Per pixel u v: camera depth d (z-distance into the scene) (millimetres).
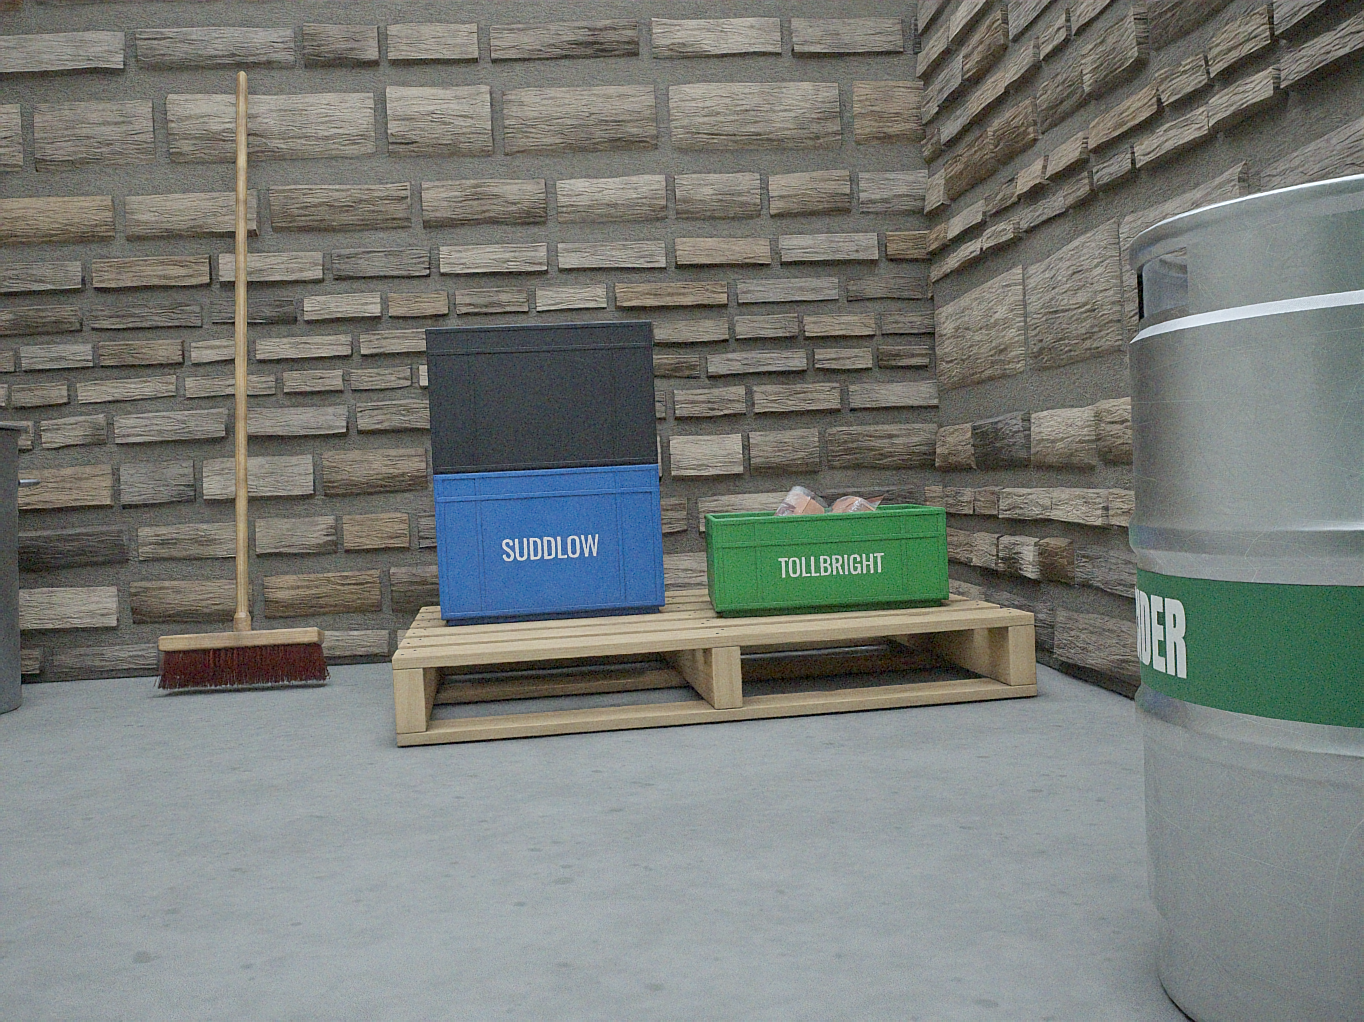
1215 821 794
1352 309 702
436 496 2254
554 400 2278
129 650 2775
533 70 2838
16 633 2412
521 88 2837
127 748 1974
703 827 1389
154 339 2771
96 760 1892
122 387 2759
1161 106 1769
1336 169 1370
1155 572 852
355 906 1176
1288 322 729
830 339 2920
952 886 1149
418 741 1892
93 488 2755
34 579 2759
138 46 2740
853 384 2926
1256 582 755
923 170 2930
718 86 2871
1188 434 799
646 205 2862
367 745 1920
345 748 1904
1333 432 714
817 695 2042
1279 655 745
